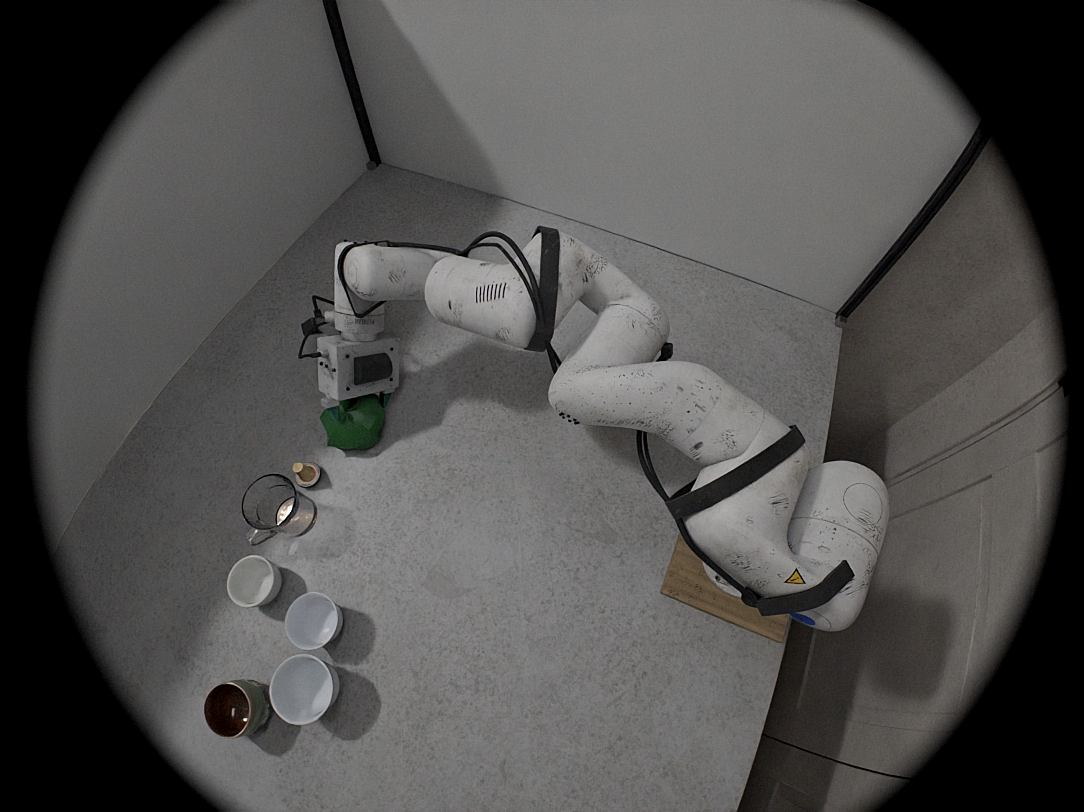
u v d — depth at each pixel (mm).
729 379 860
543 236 476
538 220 1048
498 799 553
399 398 827
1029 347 770
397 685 616
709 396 420
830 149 683
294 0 720
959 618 736
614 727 598
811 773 931
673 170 843
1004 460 764
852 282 866
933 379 1033
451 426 803
